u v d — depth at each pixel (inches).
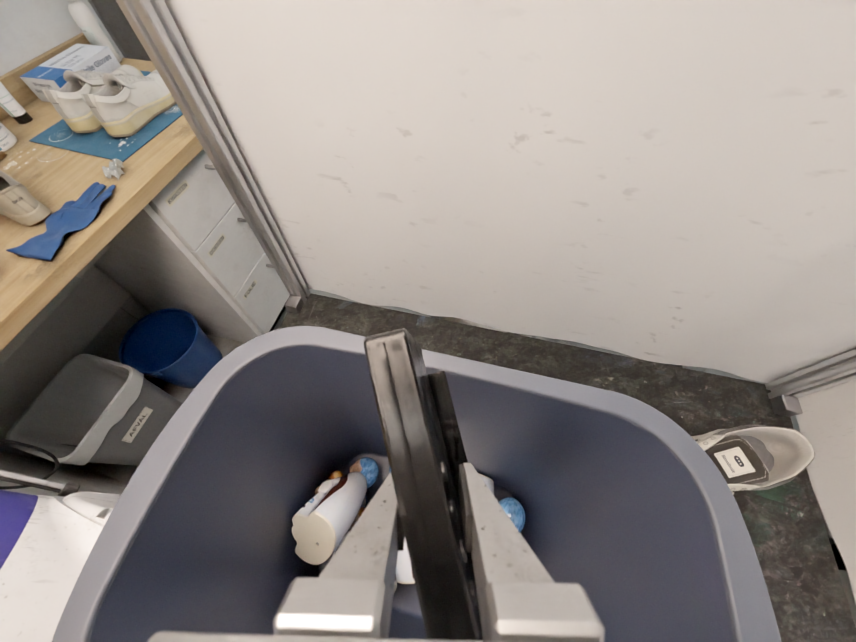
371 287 27.20
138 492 8.38
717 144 13.04
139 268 45.58
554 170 15.36
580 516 13.87
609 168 14.67
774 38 10.25
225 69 15.26
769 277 17.28
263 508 13.32
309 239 24.33
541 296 23.12
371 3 11.90
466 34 11.99
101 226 28.43
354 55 13.43
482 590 3.48
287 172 19.44
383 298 28.42
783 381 23.92
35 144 34.65
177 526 9.19
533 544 17.96
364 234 22.11
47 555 10.14
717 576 7.60
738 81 11.30
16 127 36.37
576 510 14.22
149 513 8.27
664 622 8.72
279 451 13.68
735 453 18.31
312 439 16.26
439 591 3.99
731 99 11.75
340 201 20.03
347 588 2.99
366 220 21.03
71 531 10.91
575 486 13.98
